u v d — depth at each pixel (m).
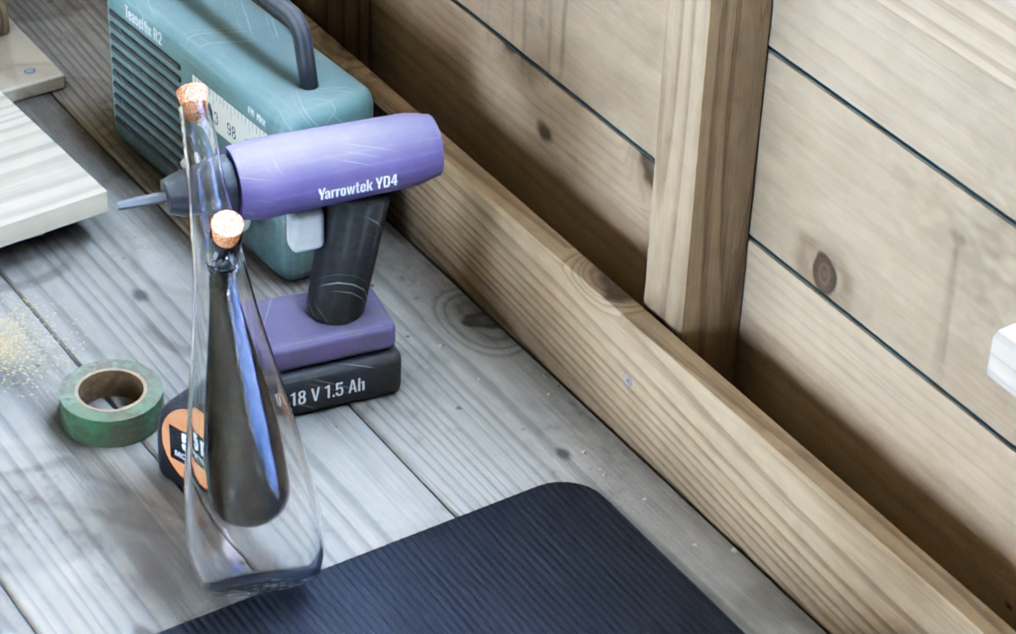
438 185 1.642
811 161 1.406
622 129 1.561
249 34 1.654
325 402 1.543
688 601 1.416
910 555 1.337
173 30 1.662
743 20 1.386
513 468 1.511
